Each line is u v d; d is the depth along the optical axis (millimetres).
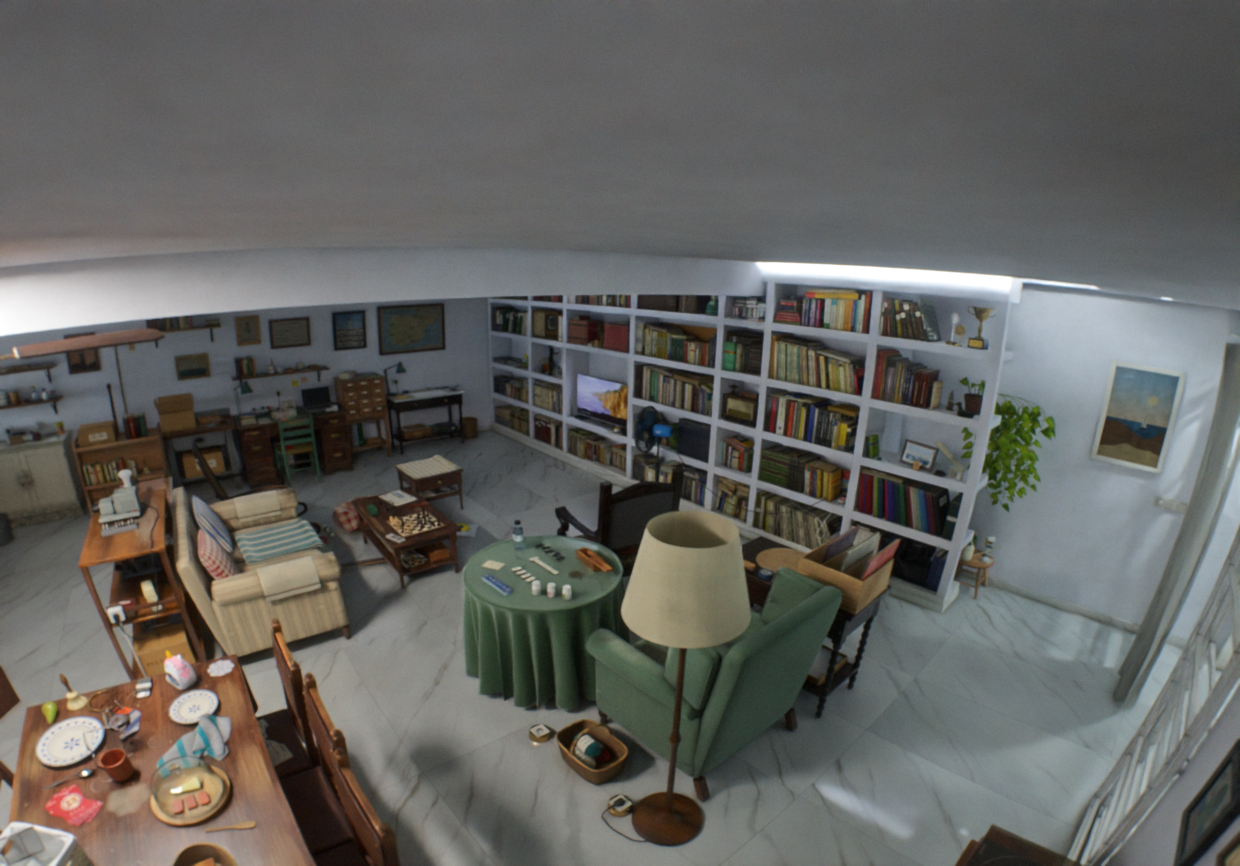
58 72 205
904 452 3829
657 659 2588
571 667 2625
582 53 300
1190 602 2885
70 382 4260
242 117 364
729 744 2157
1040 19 194
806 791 2205
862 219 1065
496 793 2149
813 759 2403
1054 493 3557
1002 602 3729
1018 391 3655
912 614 3647
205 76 268
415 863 1729
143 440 4128
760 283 4301
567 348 6337
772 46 279
